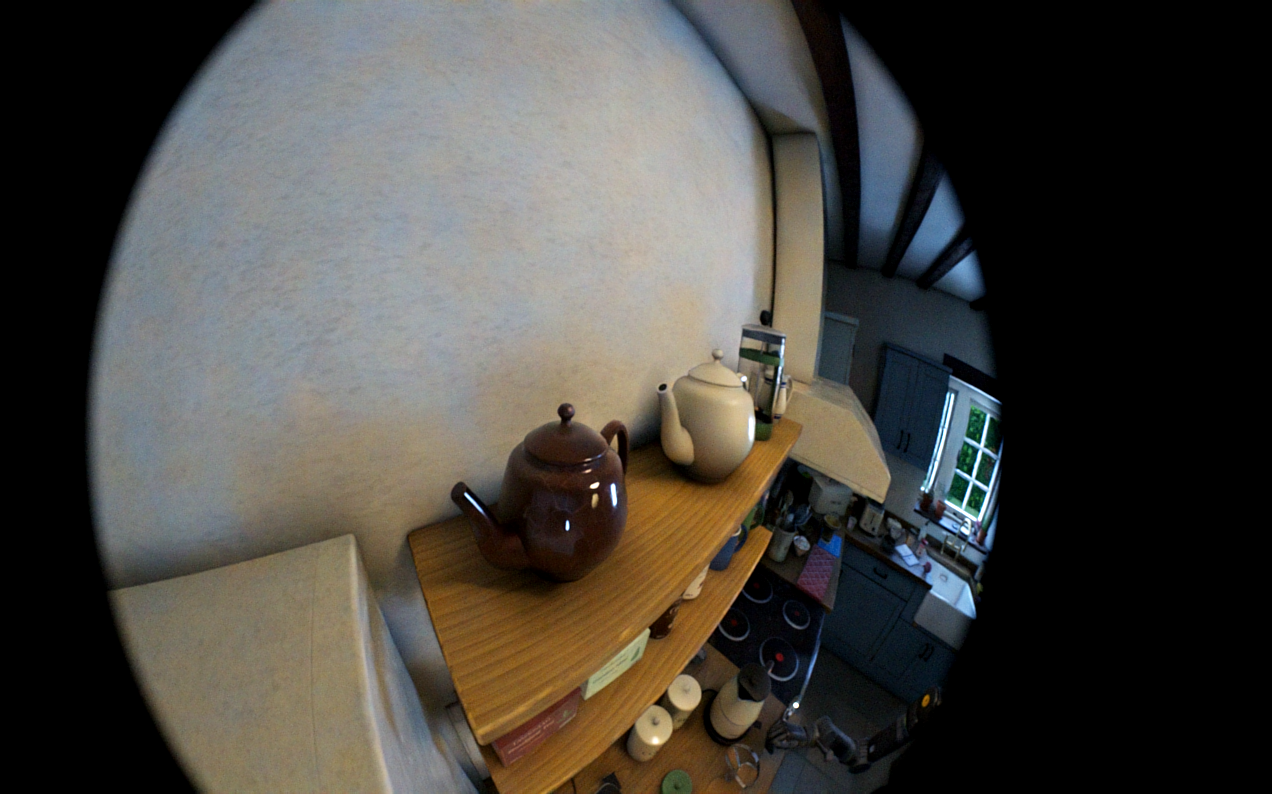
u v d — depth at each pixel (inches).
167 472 4.72
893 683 28.83
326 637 5.47
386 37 5.26
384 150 7.11
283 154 5.12
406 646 12.69
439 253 9.39
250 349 6.38
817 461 22.73
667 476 15.34
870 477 17.24
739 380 13.43
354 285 8.05
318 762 2.94
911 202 12.97
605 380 15.58
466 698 5.91
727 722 22.96
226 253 4.98
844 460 19.89
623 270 14.35
